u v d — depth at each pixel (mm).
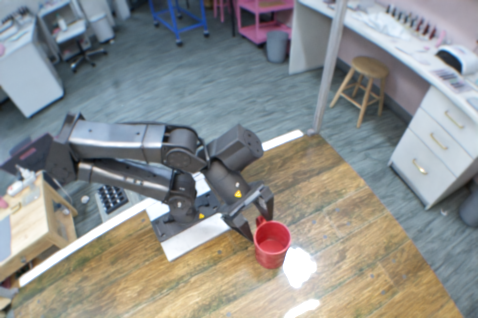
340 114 1902
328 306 616
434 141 1235
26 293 651
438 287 618
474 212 1439
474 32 951
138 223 706
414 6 1149
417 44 1124
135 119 1969
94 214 1667
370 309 609
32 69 1739
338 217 691
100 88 2199
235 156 443
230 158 449
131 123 469
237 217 517
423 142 1314
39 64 1743
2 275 1166
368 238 669
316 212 697
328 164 750
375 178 1683
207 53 2291
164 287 644
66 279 660
